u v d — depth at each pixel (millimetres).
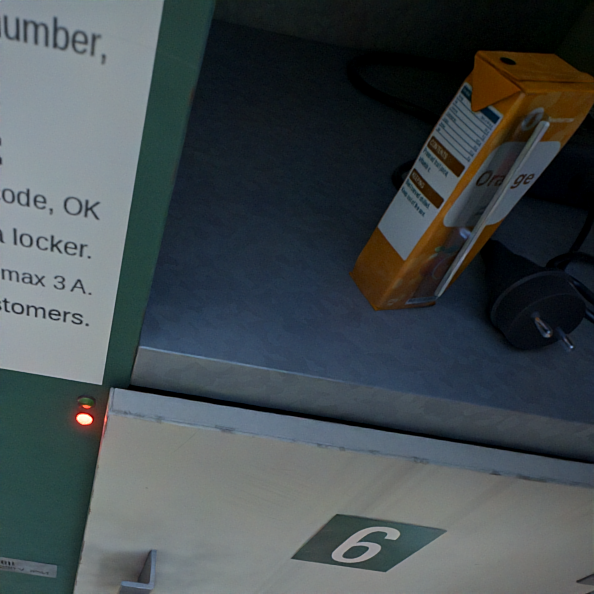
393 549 379
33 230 222
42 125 188
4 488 409
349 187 385
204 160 378
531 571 391
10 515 446
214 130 403
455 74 529
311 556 400
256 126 415
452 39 516
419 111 460
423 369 292
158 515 370
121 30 163
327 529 363
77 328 265
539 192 403
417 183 270
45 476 388
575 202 407
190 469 319
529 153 235
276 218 351
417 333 308
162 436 294
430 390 284
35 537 478
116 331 265
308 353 286
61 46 168
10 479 397
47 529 462
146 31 162
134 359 281
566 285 285
